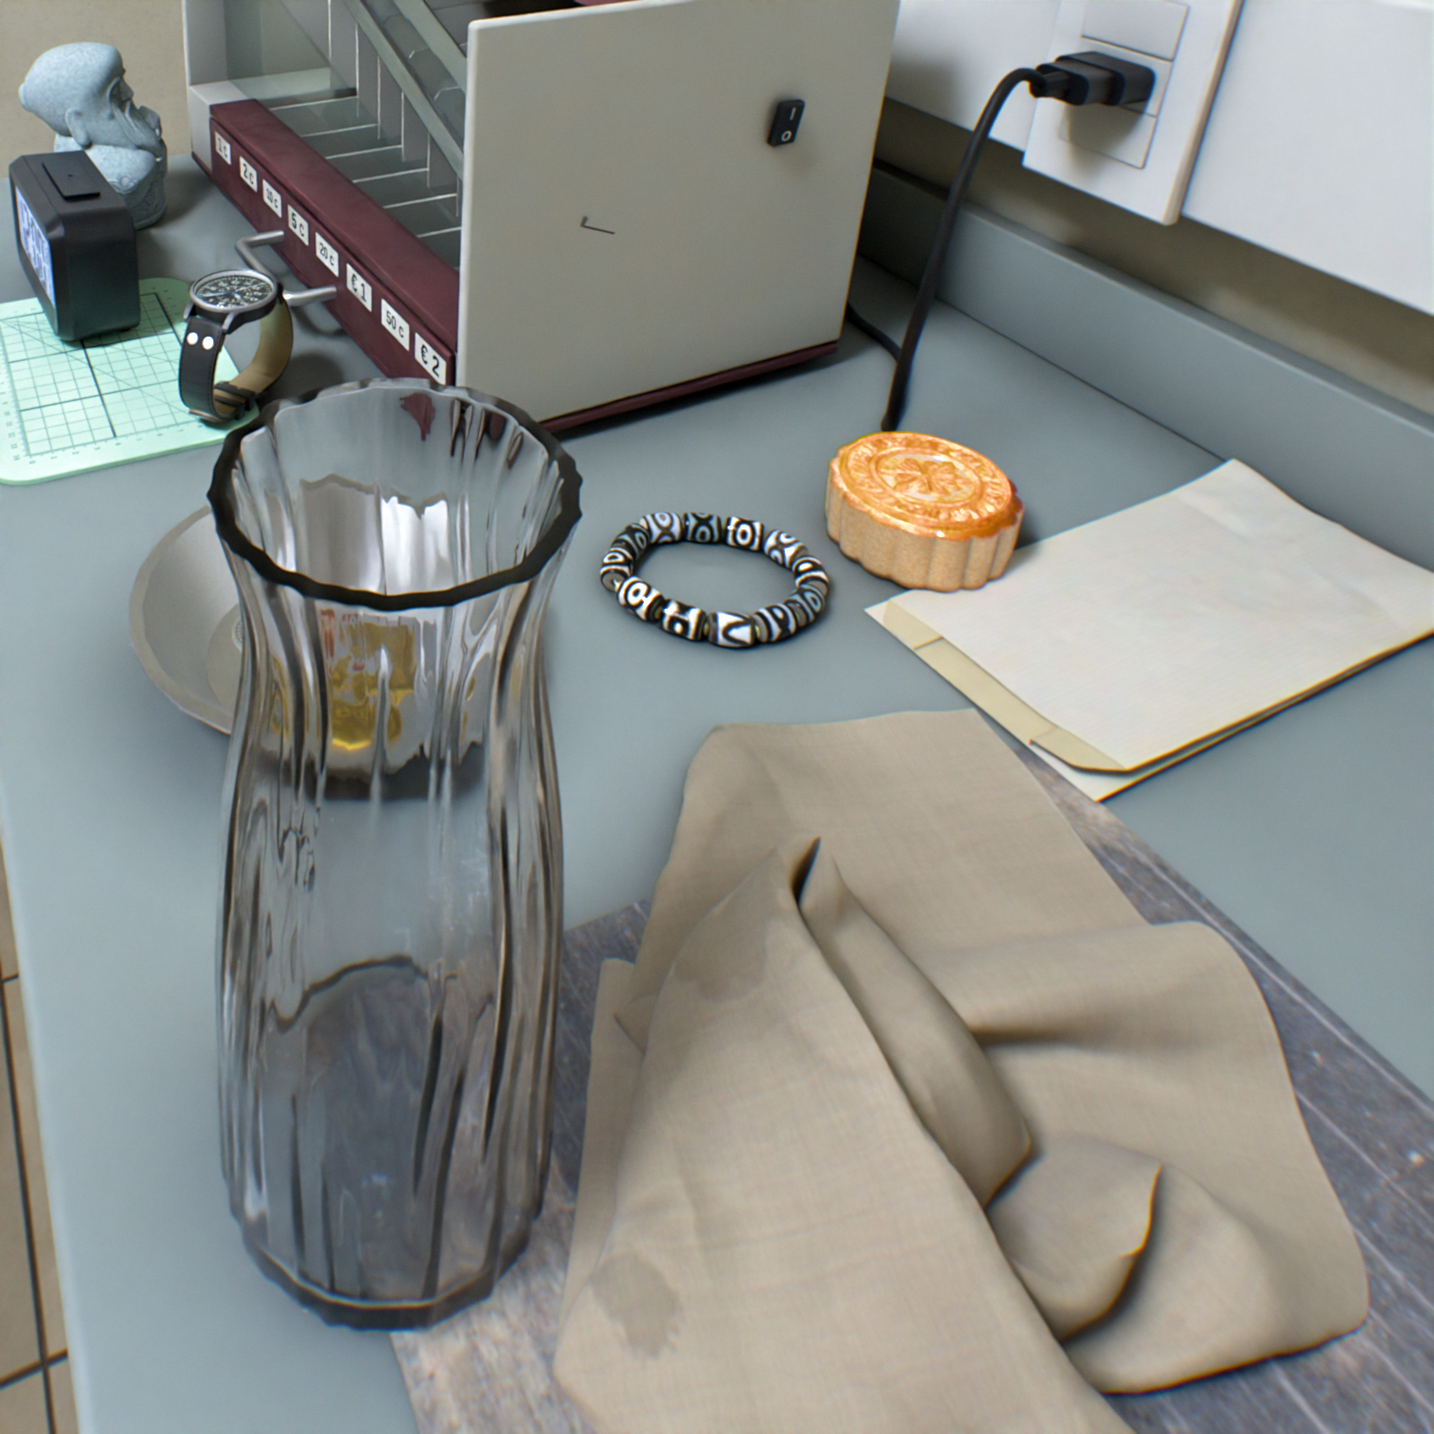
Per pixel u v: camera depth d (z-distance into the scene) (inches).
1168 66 20.26
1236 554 19.66
